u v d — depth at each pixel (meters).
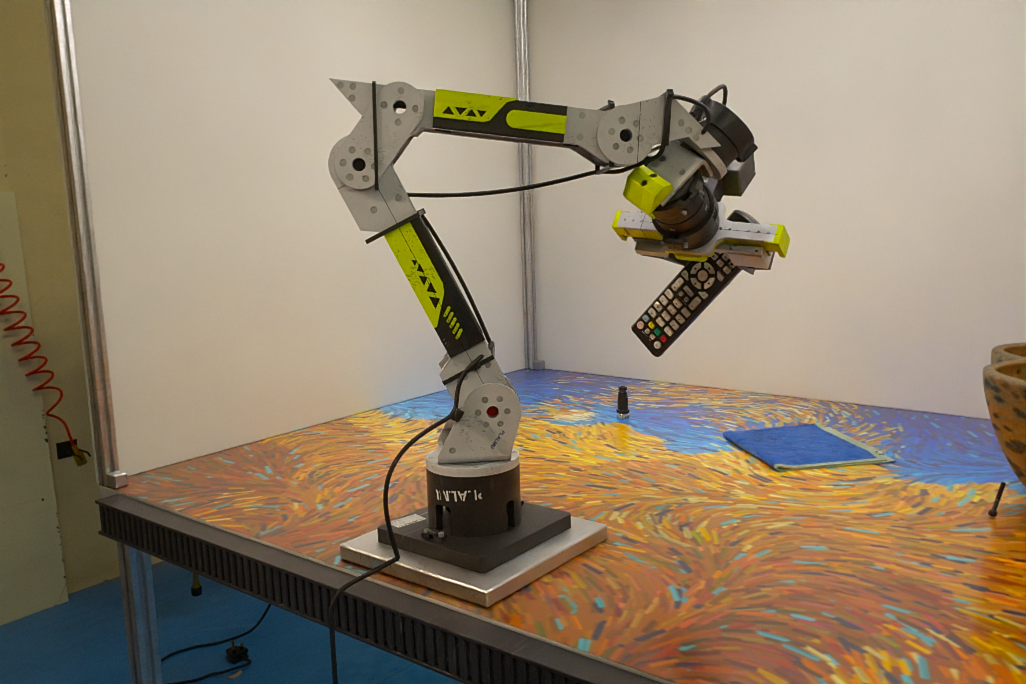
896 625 0.728
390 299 1.558
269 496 1.101
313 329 1.431
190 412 1.271
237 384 1.328
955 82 1.317
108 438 1.164
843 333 1.469
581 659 0.696
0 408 2.546
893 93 1.371
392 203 0.826
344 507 1.052
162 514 1.059
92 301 1.135
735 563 0.858
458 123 0.816
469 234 1.708
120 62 1.157
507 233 1.797
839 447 1.204
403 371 1.596
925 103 1.346
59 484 2.717
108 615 2.607
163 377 1.234
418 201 1.595
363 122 0.808
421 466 1.205
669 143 0.869
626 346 1.733
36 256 2.618
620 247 1.710
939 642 0.699
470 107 0.813
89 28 1.124
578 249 1.771
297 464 1.233
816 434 1.271
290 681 2.211
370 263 1.516
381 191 0.823
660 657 0.689
